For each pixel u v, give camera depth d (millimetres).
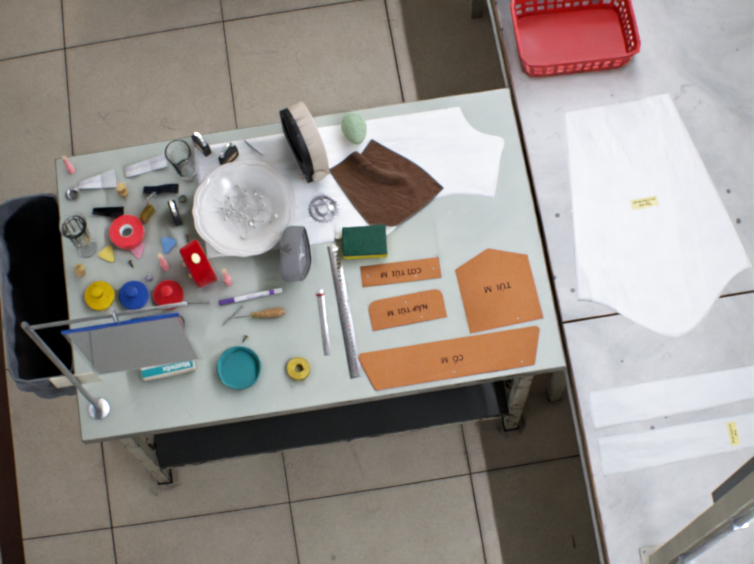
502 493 3997
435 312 3322
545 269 3351
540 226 3499
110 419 3263
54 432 4073
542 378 4094
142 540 3975
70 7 4488
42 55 4439
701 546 2704
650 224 3430
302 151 3278
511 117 3468
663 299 3373
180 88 4391
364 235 3349
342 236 3349
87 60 4429
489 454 4031
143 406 3271
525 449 4033
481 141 3448
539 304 3323
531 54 3570
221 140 3465
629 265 3400
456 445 4041
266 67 4406
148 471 3851
